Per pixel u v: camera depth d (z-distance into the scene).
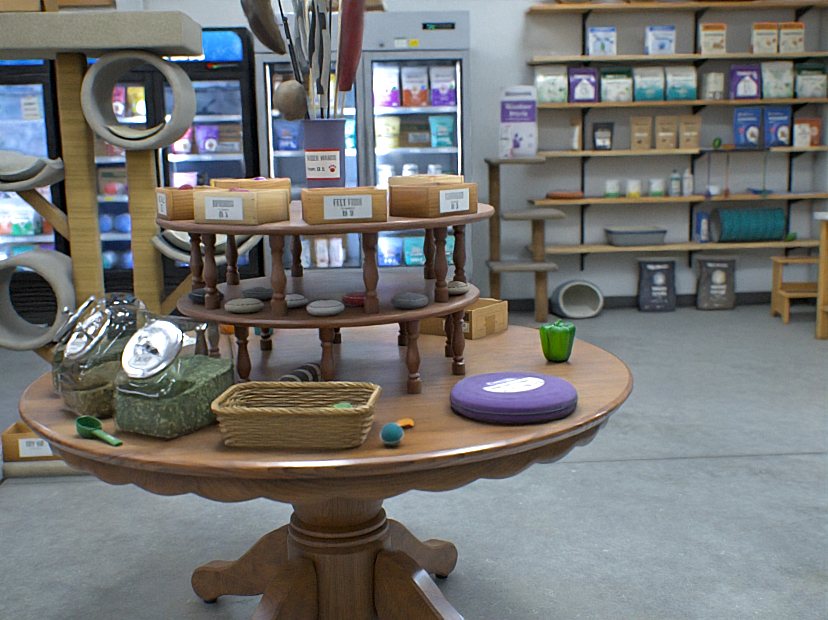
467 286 2.437
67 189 4.204
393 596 2.527
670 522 3.487
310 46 2.340
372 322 2.184
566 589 2.996
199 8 7.121
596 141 7.251
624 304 7.645
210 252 2.298
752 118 7.237
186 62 6.410
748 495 3.725
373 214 2.118
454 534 3.424
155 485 1.962
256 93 6.901
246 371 2.272
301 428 1.901
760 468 4.016
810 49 7.398
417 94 6.625
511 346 2.787
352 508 2.511
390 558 2.523
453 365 2.468
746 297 7.686
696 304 7.551
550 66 7.320
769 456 4.159
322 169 2.432
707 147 7.482
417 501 3.738
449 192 2.218
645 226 7.541
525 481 3.926
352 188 2.213
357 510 2.519
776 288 7.122
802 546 3.264
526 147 6.798
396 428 1.905
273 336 3.000
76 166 4.188
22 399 2.337
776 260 7.043
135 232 4.248
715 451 4.238
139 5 7.049
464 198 2.259
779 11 7.339
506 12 7.238
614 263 7.595
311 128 2.421
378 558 2.536
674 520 3.504
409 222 2.145
